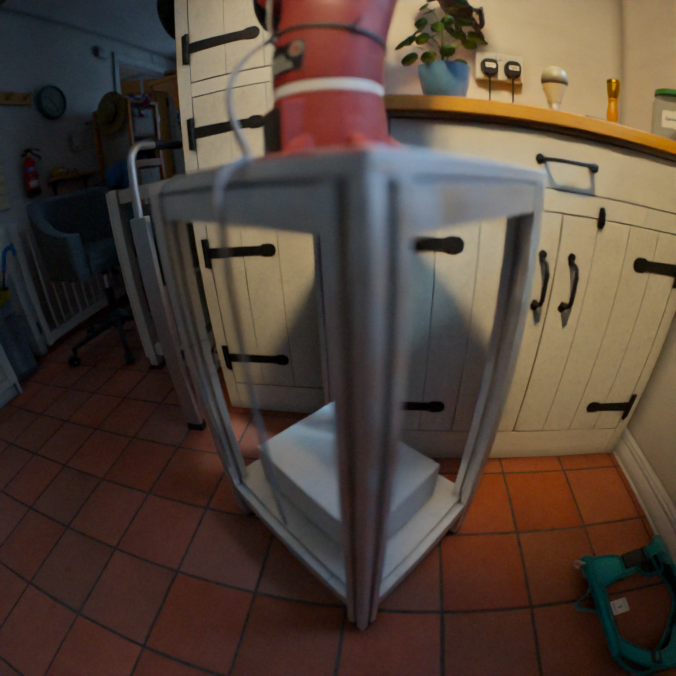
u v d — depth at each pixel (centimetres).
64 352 161.6
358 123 31.9
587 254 60.2
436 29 50.6
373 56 29.2
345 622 55.4
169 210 39.5
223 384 131.5
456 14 61.6
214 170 26.7
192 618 54.3
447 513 63.5
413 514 62.7
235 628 53.4
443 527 60.7
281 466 63.5
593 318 66.8
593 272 61.7
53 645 41.4
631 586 49.2
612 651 36.2
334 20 25.7
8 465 85.7
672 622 36.2
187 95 69.0
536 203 35.5
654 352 67.4
